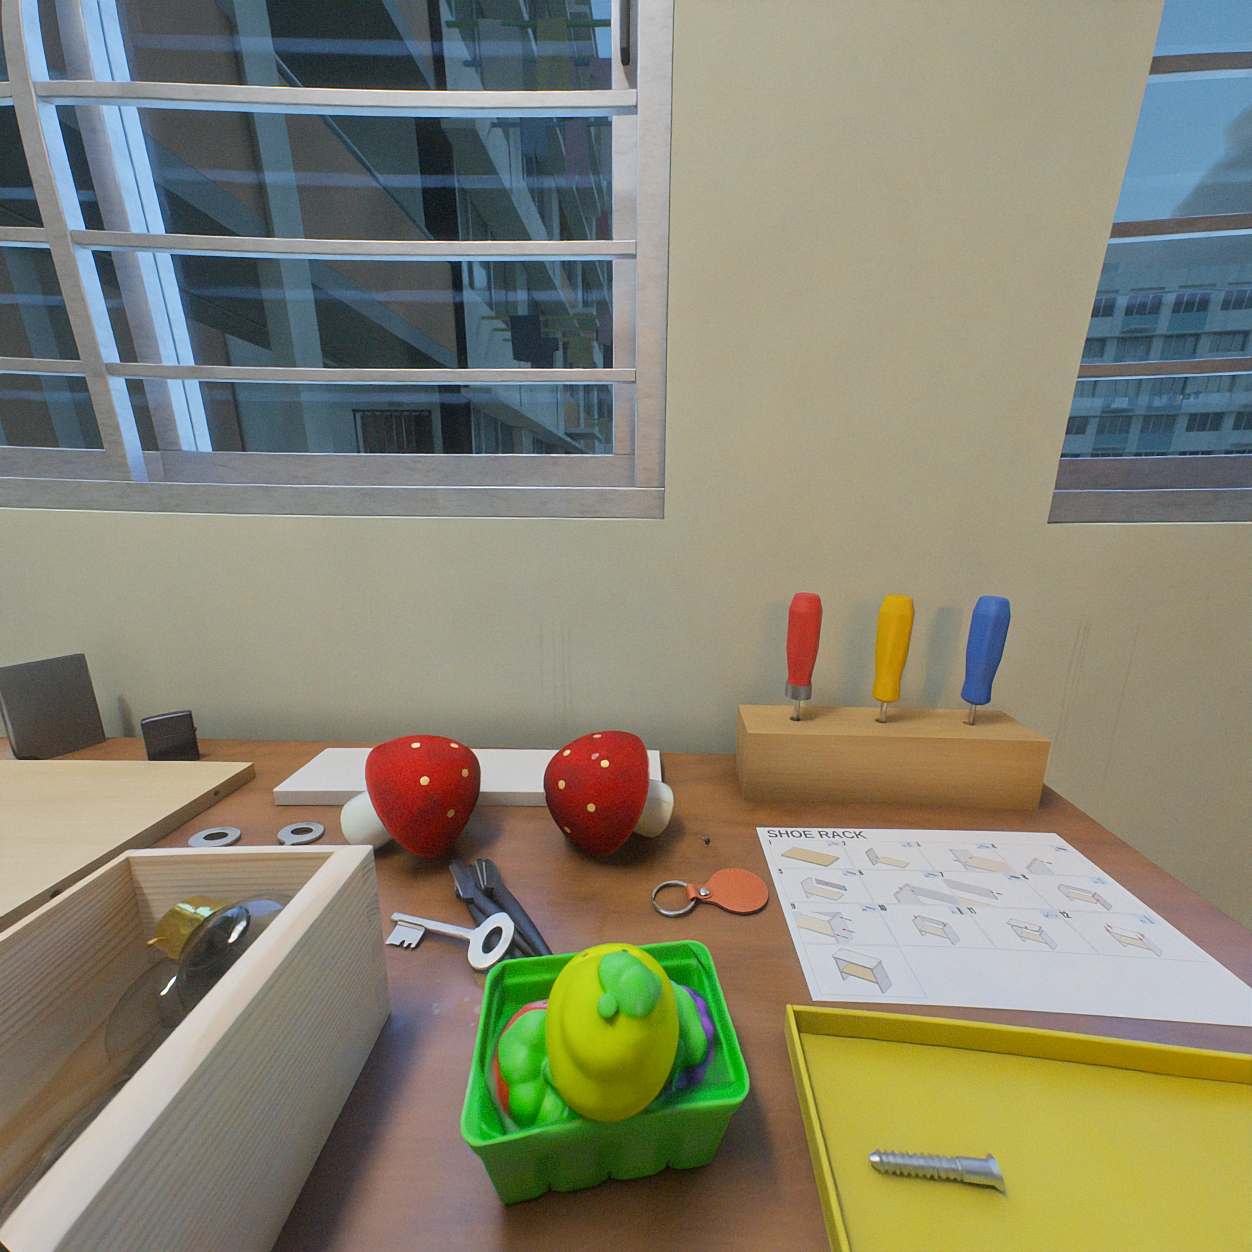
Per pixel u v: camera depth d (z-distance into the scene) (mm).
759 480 539
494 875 373
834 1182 219
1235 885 618
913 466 530
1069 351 501
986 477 529
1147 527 533
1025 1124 241
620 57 552
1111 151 467
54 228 564
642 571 566
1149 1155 234
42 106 546
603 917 352
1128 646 561
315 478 672
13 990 211
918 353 506
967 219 481
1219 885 619
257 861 253
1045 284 490
